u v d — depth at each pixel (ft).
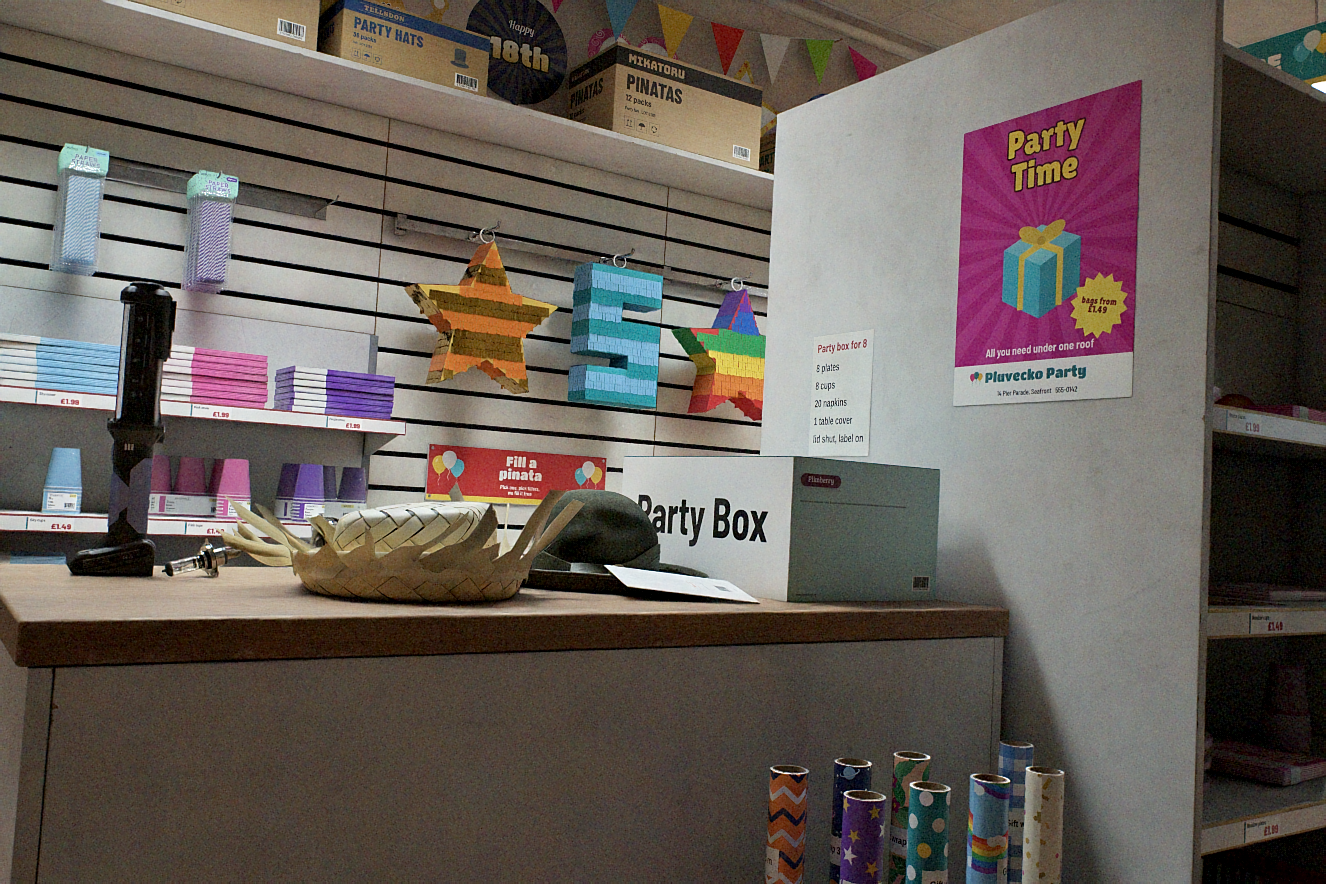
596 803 3.906
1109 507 4.845
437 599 3.961
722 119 11.864
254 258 10.130
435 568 3.906
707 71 11.766
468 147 11.310
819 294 6.505
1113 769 4.734
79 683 3.016
